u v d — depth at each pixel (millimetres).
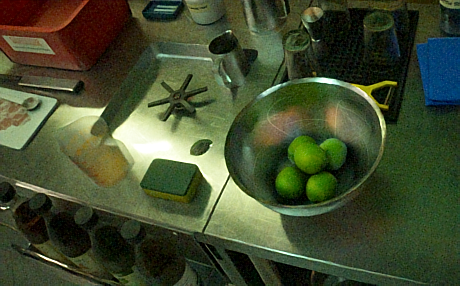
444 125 876
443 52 963
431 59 957
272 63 1083
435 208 775
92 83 1179
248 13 1137
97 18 1202
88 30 1179
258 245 802
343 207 814
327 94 878
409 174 827
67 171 1005
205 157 951
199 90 1101
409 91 946
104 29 1233
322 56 1040
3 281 1863
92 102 1132
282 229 812
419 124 890
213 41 1099
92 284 991
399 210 787
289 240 796
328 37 1093
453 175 806
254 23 1149
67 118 1115
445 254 721
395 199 802
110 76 1180
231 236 824
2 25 1169
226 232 831
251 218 839
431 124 884
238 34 1176
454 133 860
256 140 881
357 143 857
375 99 945
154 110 1127
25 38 1176
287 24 1161
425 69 951
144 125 1102
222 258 998
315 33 1001
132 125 1111
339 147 842
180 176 891
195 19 1233
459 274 696
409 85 956
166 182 889
